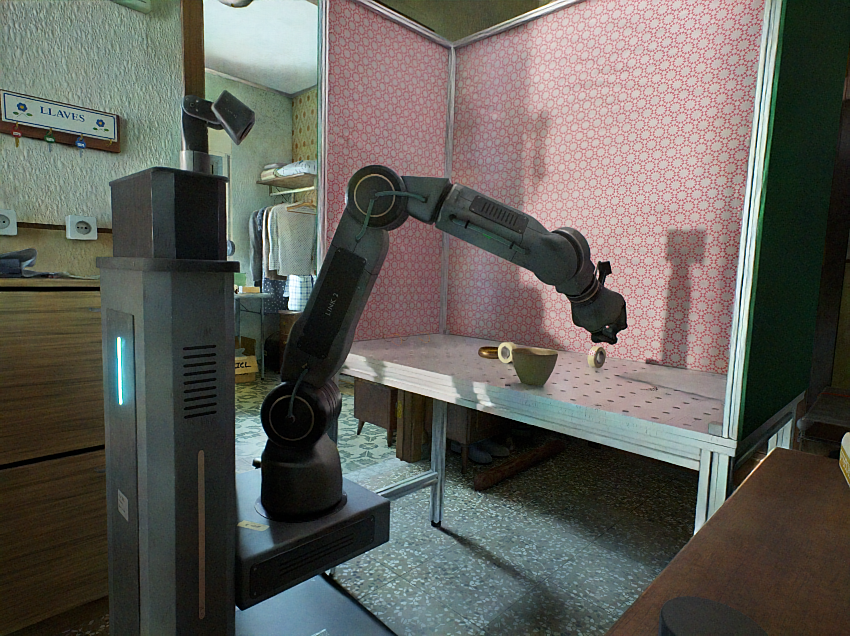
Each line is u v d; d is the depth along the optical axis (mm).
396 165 1701
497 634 1394
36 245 1424
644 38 1369
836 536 370
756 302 744
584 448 2895
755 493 438
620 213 1436
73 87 1452
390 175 812
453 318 1896
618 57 1420
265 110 4704
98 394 1334
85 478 1332
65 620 1364
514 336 1708
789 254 875
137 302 640
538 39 1591
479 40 1746
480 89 1756
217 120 881
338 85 1512
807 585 310
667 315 1361
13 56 1356
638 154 1394
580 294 851
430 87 1778
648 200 1381
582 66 1494
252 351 4333
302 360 864
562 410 964
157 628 668
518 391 1031
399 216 829
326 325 856
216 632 708
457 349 1555
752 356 758
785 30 706
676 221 1334
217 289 663
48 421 1263
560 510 2129
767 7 712
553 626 1433
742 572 320
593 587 1616
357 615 1071
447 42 1795
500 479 2362
